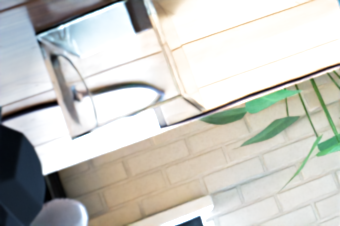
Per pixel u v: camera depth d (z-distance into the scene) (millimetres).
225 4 552
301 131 2538
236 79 831
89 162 2446
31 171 82
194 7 532
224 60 722
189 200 2448
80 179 2422
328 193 2505
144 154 2462
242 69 793
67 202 578
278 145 2527
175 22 548
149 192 2440
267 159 2506
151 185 2446
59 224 565
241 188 2476
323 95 2573
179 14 534
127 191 2433
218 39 640
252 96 954
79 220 576
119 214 2413
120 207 2421
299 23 694
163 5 502
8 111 607
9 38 454
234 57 726
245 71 809
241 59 746
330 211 2493
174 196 2445
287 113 2312
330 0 656
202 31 598
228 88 864
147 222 2202
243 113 2275
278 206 2484
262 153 2516
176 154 2473
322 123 2552
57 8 437
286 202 2481
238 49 701
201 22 573
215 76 776
